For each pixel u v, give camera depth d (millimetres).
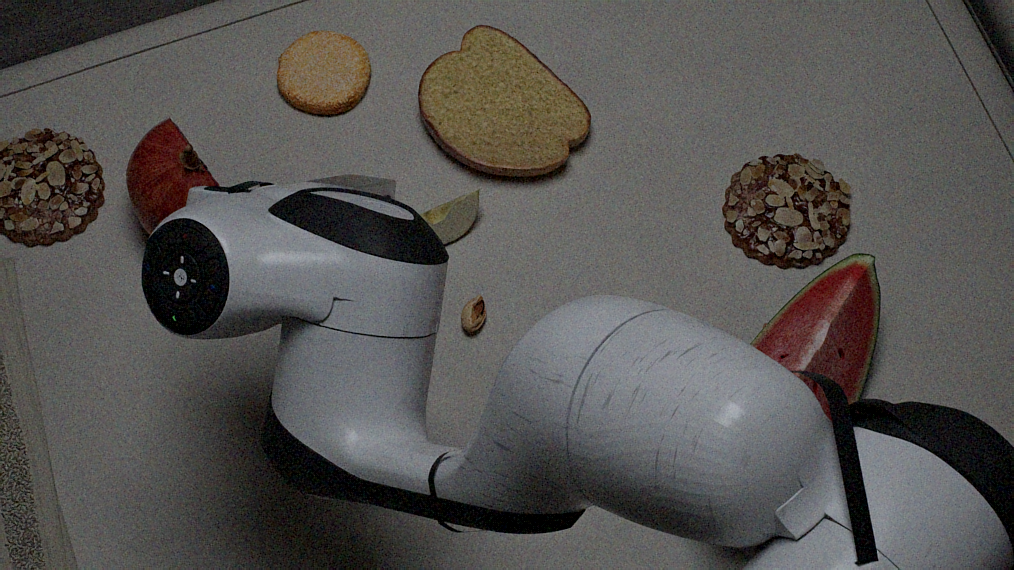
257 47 1784
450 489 1240
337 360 1319
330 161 1733
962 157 1744
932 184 1731
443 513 1249
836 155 1741
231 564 1579
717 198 1721
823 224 1694
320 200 1335
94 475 1610
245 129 1747
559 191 1722
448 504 1243
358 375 1320
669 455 1079
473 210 1691
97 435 1625
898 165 1738
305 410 1330
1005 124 1761
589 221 1710
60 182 1706
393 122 1750
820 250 1685
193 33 1792
